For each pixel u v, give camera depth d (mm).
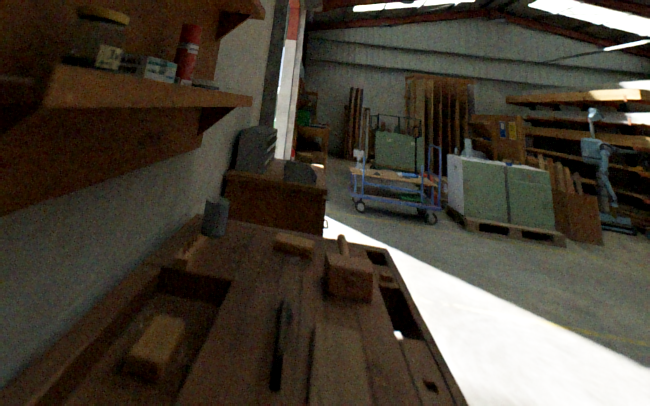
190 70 786
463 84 9241
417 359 624
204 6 1105
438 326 2232
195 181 1241
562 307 2706
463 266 3244
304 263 944
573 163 7825
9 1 418
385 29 11235
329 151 10036
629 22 9332
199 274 817
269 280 830
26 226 502
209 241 1004
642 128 6267
